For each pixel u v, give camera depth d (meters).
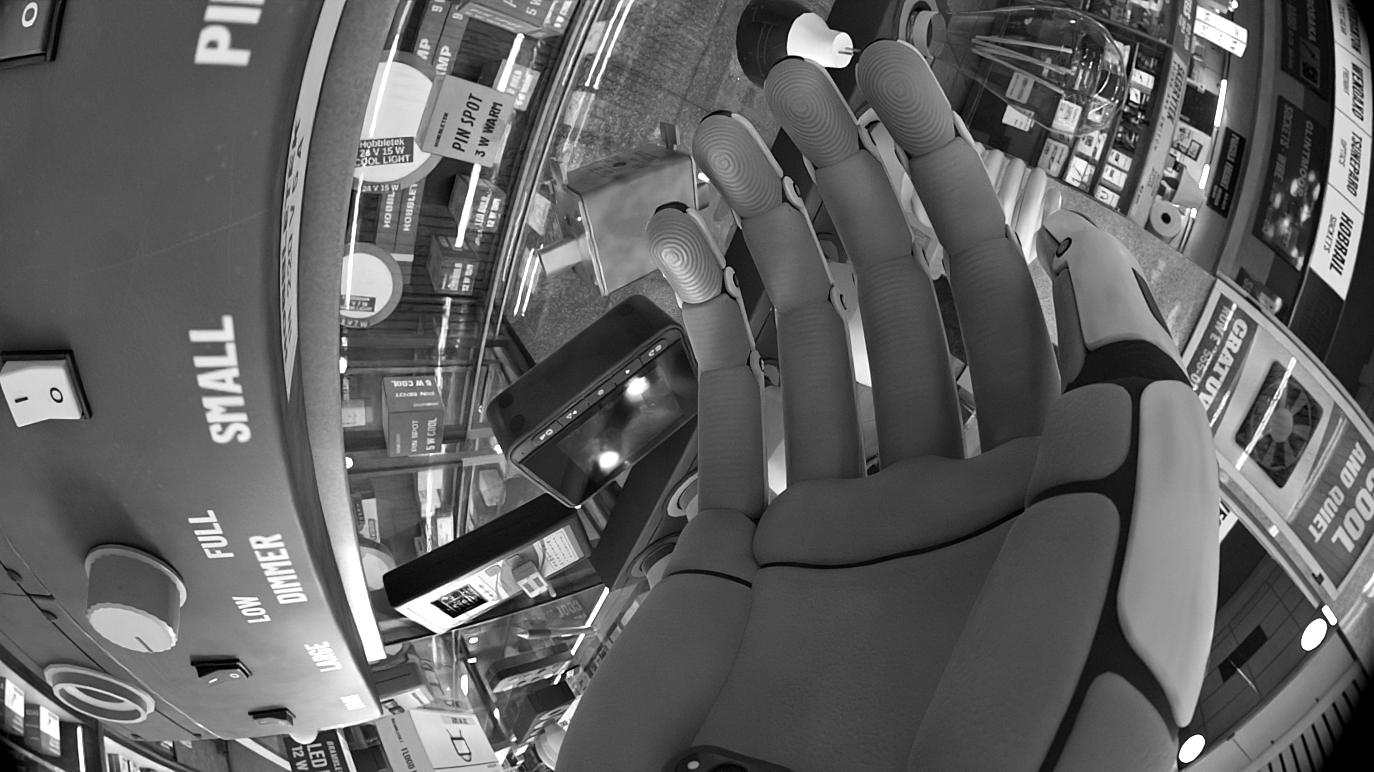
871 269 0.085
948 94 1.971
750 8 0.149
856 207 0.080
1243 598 2.474
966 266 0.069
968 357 0.068
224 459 0.063
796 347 0.089
